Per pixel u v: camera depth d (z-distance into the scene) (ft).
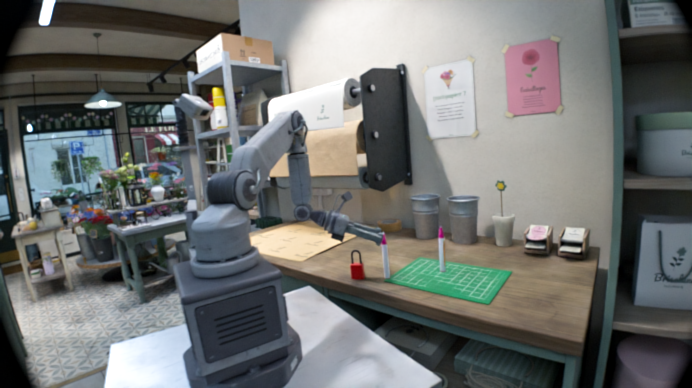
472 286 2.776
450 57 4.203
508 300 2.482
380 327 3.952
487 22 3.815
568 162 3.526
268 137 2.355
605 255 3.411
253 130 5.767
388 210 5.289
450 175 4.494
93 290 11.011
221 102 5.836
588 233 3.211
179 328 2.609
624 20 2.332
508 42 3.708
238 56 5.632
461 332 2.492
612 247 2.218
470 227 3.891
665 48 2.148
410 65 4.597
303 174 2.888
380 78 4.278
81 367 6.378
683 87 2.565
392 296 2.773
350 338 2.315
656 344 2.619
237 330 1.714
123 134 19.182
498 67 3.839
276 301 1.826
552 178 3.667
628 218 3.091
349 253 3.986
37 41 10.539
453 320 2.421
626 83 2.905
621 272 3.068
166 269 10.746
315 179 4.836
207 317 1.624
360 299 3.156
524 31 3.568
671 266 2.240
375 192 5.400
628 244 3.122
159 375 1.990
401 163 4.725
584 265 2.926
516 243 3.772
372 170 4.201
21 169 15.042
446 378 3.197
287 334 1.888
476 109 4.109
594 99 3.244
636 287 2.571
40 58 11.811
